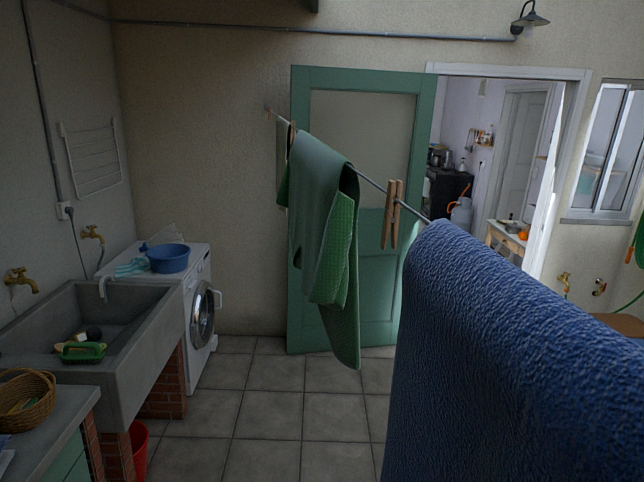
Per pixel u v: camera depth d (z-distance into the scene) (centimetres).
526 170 530.0
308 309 292.4
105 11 240.7
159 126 268.1
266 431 232.1
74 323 210.8
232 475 204.4
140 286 210.3
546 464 17.2
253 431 231.7
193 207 287.5
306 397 259.9
